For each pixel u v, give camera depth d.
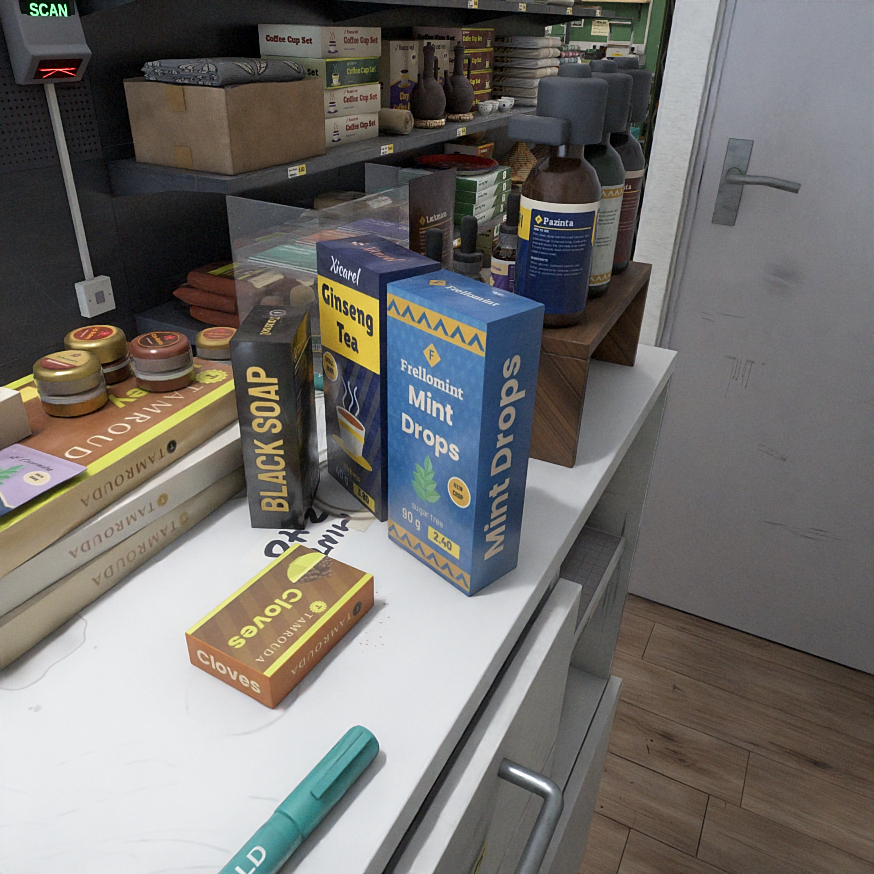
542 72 3.221
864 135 1.220
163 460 0.443
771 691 1.597
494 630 0.401
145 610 0.405
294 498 0.460
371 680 0.368
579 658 0.972
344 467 0.506
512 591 0.428
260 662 0.346
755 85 1.260
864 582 1.555
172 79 1.684
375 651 0.385
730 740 1.484
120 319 1.939
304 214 2.317
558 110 0.456
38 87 1.588
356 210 2.222
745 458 1.556
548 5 2.988
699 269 1.433
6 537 0.354
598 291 0.577
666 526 1.716
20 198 1.615
